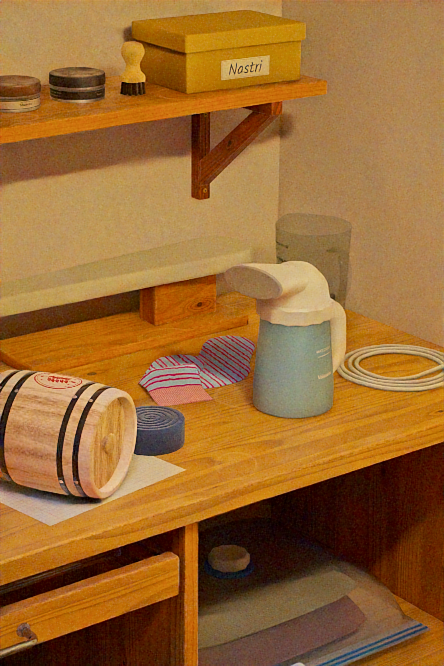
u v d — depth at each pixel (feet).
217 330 7.996
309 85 7.690
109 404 6.203
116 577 6.172
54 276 7.623
